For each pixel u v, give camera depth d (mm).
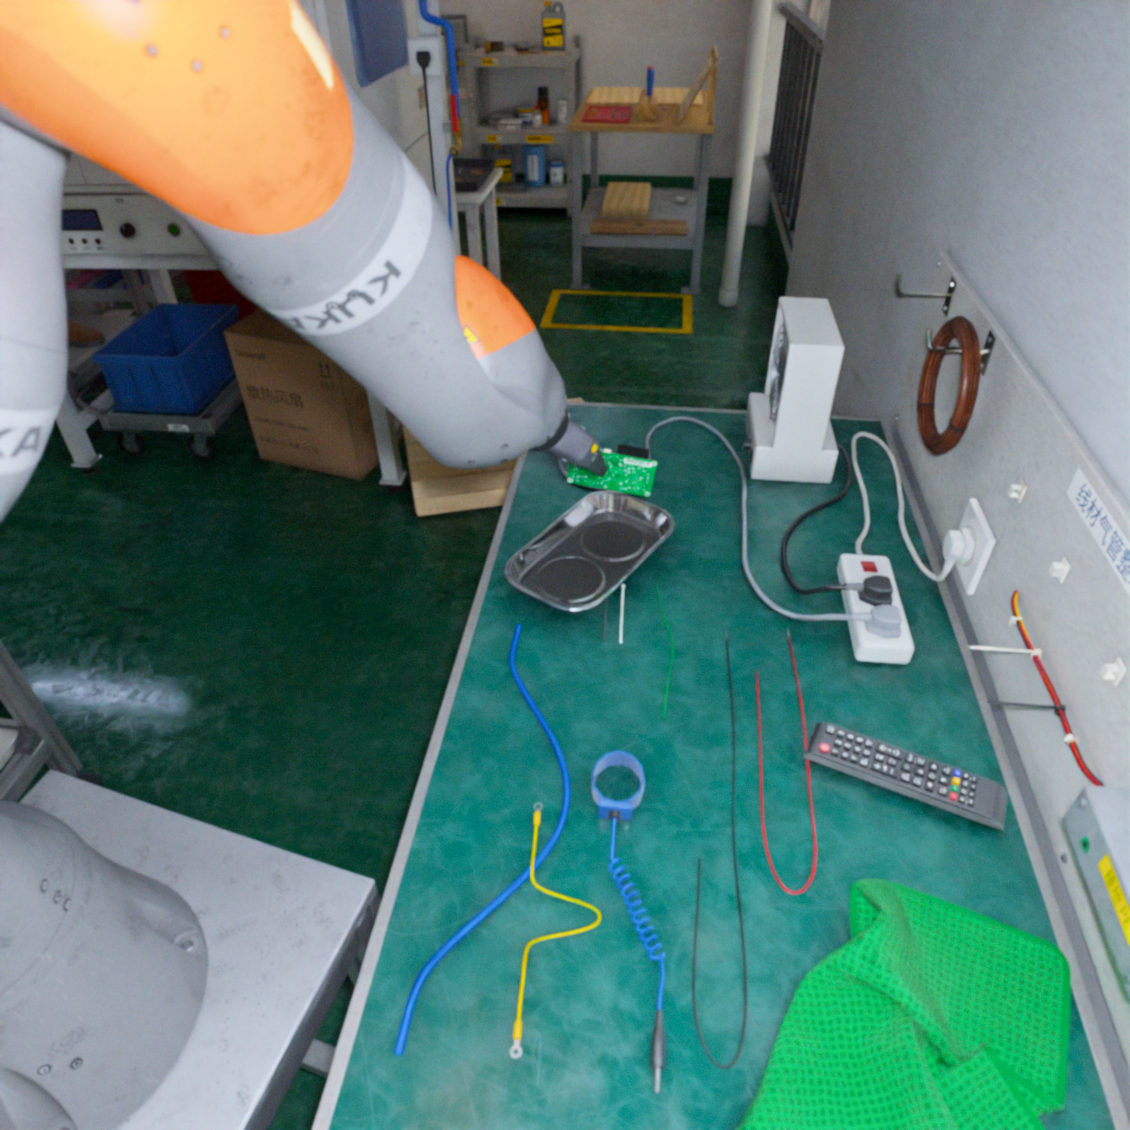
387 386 565
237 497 2511
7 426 360
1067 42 799
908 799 774
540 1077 592
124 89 288
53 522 2424
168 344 2816
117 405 2559
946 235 1144
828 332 1088
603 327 3464
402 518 2413
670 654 929
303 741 1775
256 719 1824
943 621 964
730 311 3588
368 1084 589
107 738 1784
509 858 733
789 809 768
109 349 2507
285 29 322
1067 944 659
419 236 493
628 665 916
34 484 2589
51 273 376
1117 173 699
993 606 886
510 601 1002
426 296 518
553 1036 614
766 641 943
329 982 685
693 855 733
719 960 658
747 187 3310
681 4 4254
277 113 336
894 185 1429
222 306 2728
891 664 911
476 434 619
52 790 810
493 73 4586
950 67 1156
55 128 313
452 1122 569
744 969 650
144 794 1669
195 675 1931
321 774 1707
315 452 2568
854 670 905
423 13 1997
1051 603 756
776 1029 615
